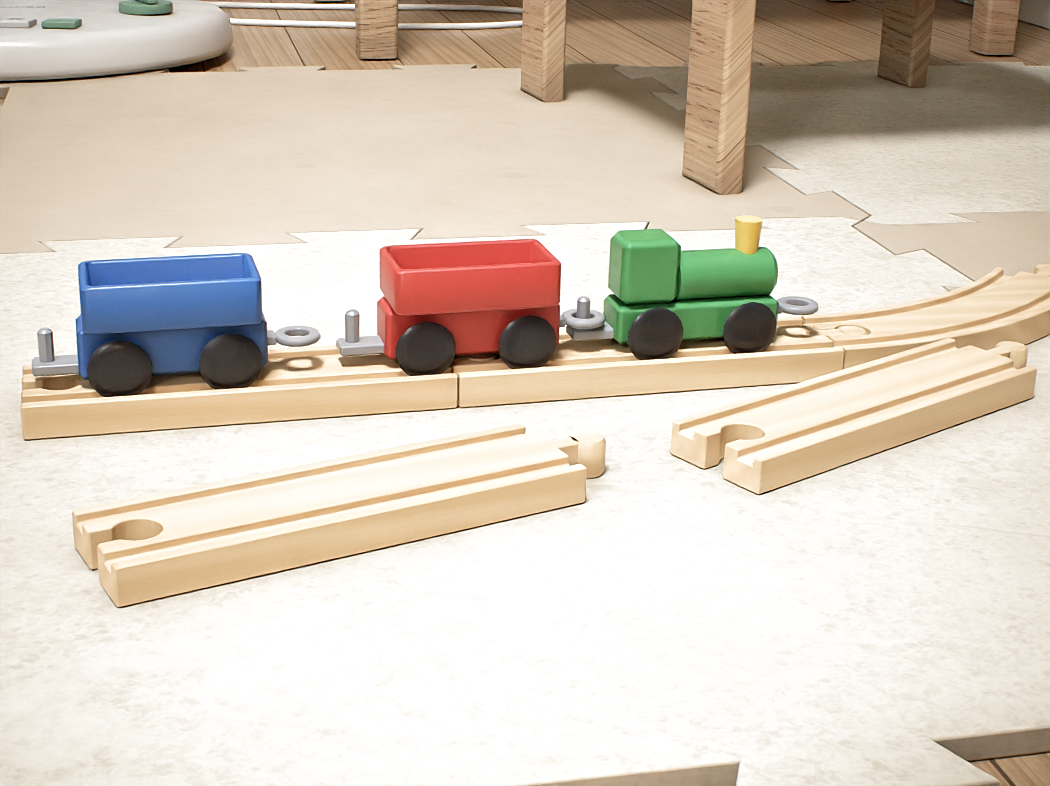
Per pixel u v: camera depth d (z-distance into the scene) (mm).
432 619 417
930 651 408
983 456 527
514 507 472
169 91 1072
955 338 605
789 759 361
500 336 560
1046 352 626
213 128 967
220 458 509
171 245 731
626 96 1097
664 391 573
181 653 397
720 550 458
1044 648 410
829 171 905
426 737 366
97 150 905
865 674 397
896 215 818
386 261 550
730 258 577
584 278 700
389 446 522
